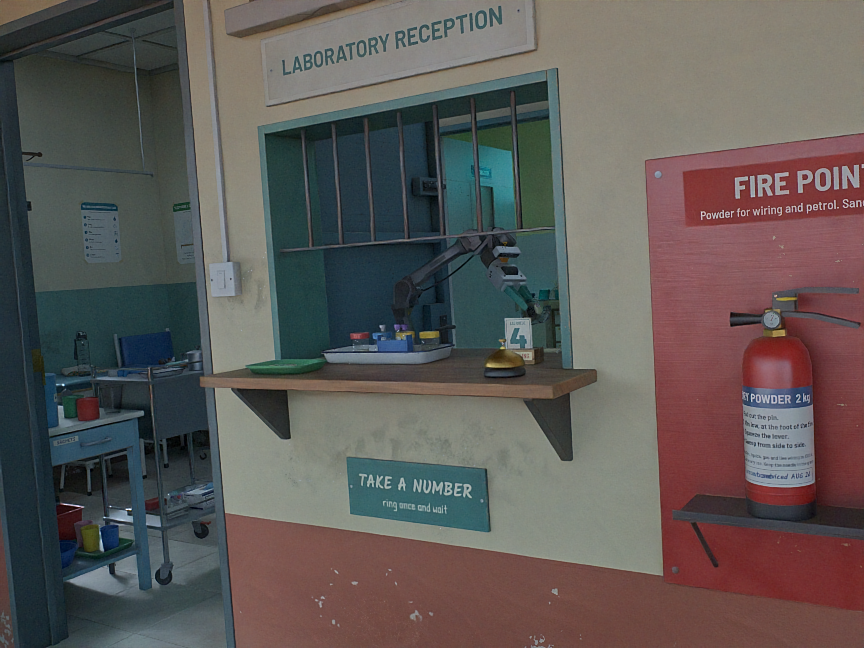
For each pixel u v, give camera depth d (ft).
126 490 16.983
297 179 7.076
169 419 11.531
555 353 6.484
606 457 5.458
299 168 7.099
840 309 4.577
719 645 5.174
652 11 5.033
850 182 4.492
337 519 6.741
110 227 19.700
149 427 11.462
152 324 20.684
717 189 4.864
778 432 4.417
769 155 4.697
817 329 4.649
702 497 5.016
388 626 6.562
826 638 4.836
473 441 5.988
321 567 6.882
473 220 17.995
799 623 4.908
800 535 4.797
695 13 4.902
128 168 20.158
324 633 6.933
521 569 5.875
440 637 6.304
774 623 4.985
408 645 6.474
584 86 5.304
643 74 5.097
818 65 4.582
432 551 6.270
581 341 5.476
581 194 5.381
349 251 9.251
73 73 18.948
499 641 6.028
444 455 6.132
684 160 4.950
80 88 19.093
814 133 4.624
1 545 9.452
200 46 7.066
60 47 18.204
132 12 8.004
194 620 10.227
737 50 4.797
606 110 5.242
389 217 9.830
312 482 6.847
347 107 6.307
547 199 27.160
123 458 19.920
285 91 6.546
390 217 9.846
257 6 6.473
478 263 18.193
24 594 9.487
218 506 7.455
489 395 5.089
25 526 9.510
